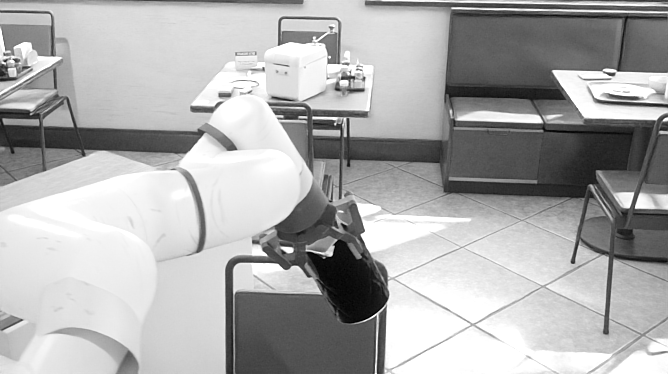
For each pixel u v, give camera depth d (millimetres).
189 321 1982
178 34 4277
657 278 3184
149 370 1898
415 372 2598
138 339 529
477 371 2603
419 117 4330
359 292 1036
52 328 476
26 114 3875
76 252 508
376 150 4417
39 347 474
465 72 4102
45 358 473
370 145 4408
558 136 3788
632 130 3725
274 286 3126
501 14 3993
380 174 4248
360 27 4156
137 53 4347
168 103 4452
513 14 3989
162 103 4456
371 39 4176
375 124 4374
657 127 2506
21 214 550
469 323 2877
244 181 690
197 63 4335
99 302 496
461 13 4014
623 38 3974
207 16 4218
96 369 505
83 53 4381
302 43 4034
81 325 477
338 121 3804
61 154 4533
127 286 522
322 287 1045
